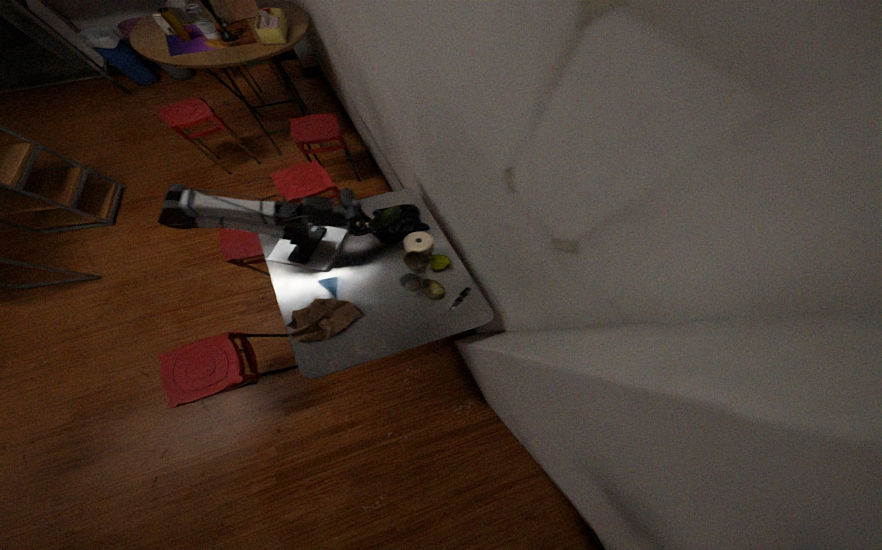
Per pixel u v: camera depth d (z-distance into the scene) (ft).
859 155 0.427
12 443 4.183
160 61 4.239
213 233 5.775
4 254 5.543
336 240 2.923
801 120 0.462
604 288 1.125
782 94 0.467
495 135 1.322
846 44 0.393
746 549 0.450
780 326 0.559
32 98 7.585
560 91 0.869
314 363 2.452
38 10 6.453
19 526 3.776
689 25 0.531
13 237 5.712
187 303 5.128
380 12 1.898
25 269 5.406
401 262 2.880
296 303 2.686
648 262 0.872
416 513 3.854
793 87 0.454
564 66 0.815
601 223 0.974
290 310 2.656
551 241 1.315
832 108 0.429
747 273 0.639
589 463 0.998
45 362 4.677
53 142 6.876
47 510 3.849
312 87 7.845
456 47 1.272
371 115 4.053
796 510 0.335
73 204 5.178
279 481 4.000
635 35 0.618
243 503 3.892
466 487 3.981
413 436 4.245
